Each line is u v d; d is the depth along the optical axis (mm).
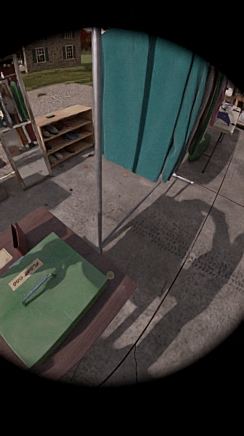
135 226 1582
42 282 401
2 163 1600
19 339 333
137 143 758
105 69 622
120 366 855
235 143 2967
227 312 1031
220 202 1809
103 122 815
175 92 510
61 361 366
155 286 1200
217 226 1575
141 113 651
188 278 1233
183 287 1186
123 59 561
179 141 609
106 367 852
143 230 1550
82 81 7191
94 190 1940
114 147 862
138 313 1074
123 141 807
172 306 1097
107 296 487
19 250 507
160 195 1882
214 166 2332
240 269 1255
